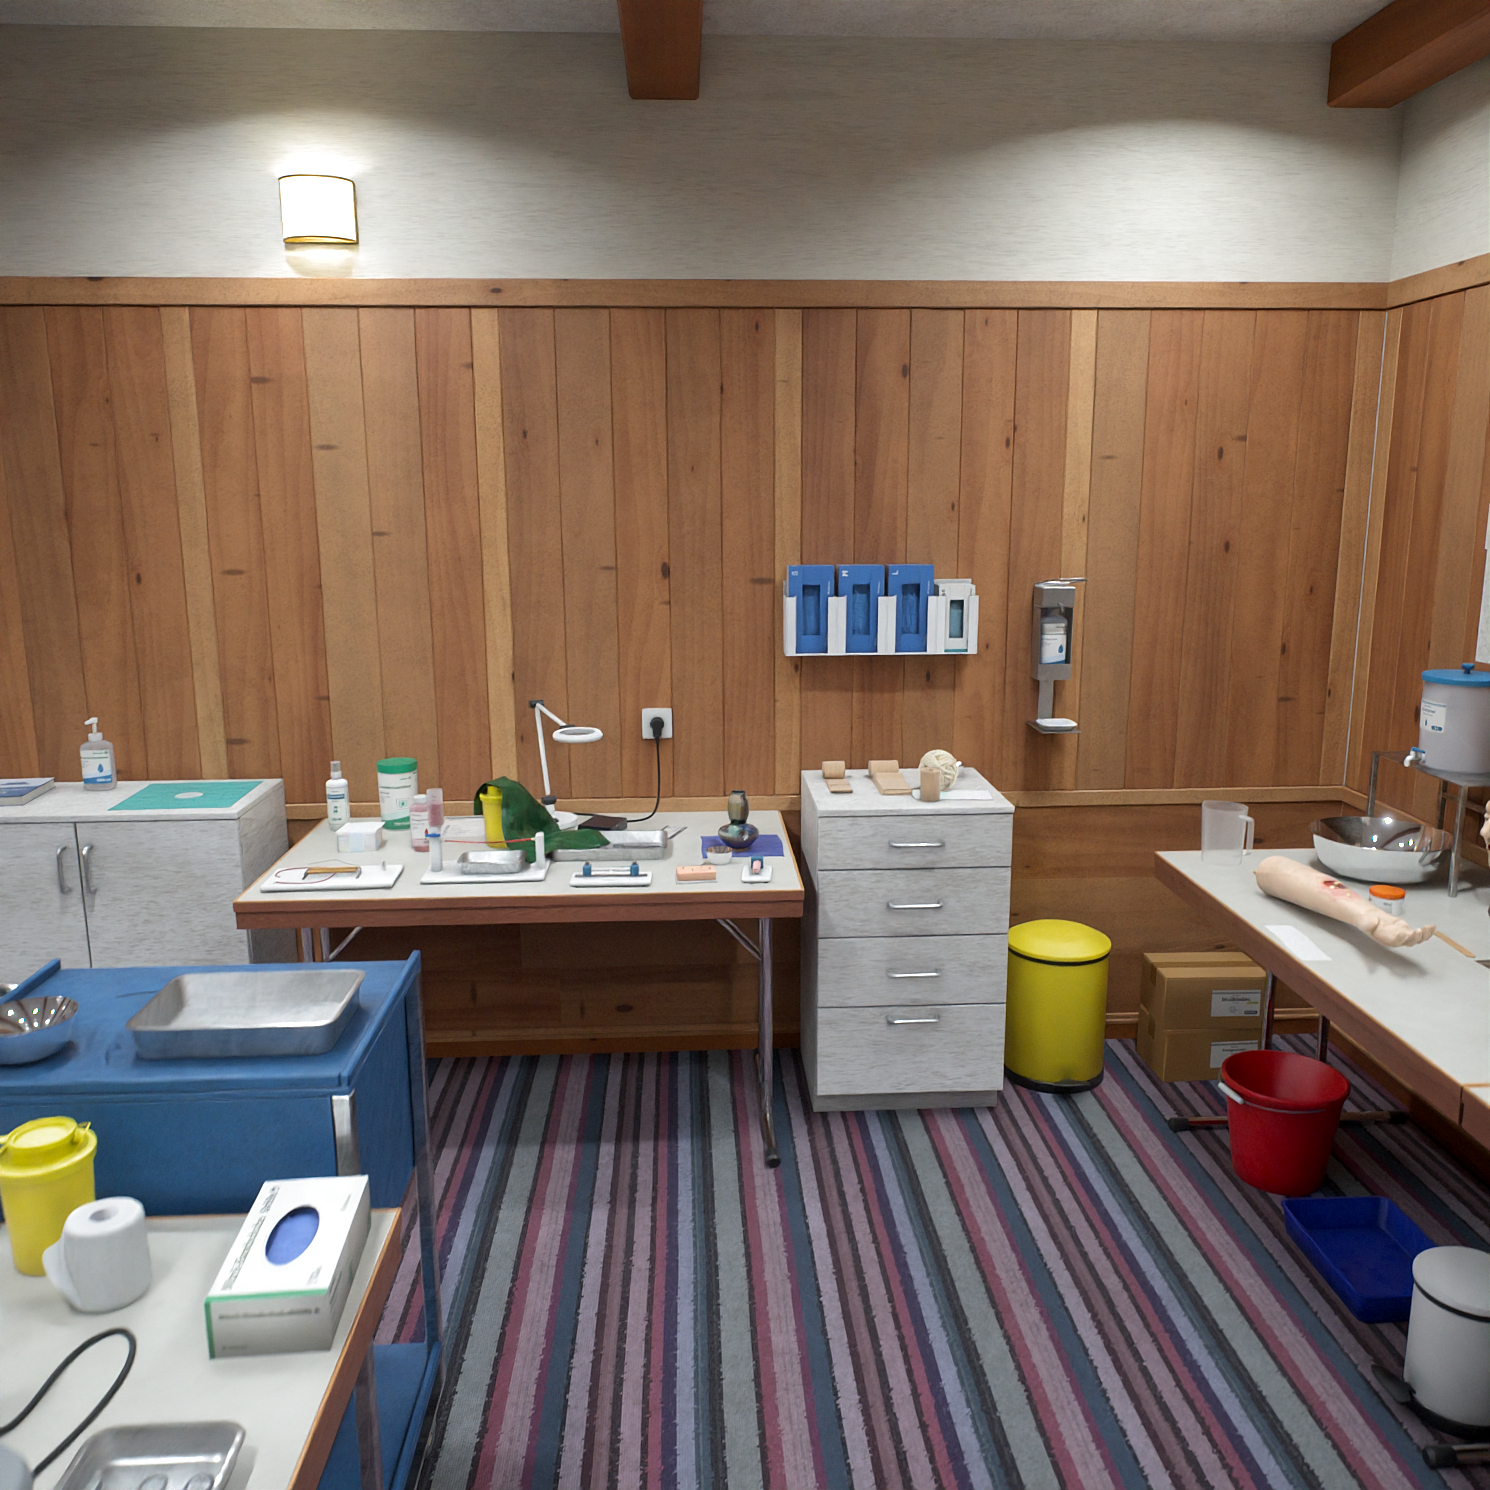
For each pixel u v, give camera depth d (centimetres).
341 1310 141.7
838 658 359.4
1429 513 330.2
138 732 352.7
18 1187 146.0
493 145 327.9
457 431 341.5
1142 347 347.0
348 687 353.5
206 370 334.9
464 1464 218.2
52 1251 143.4
